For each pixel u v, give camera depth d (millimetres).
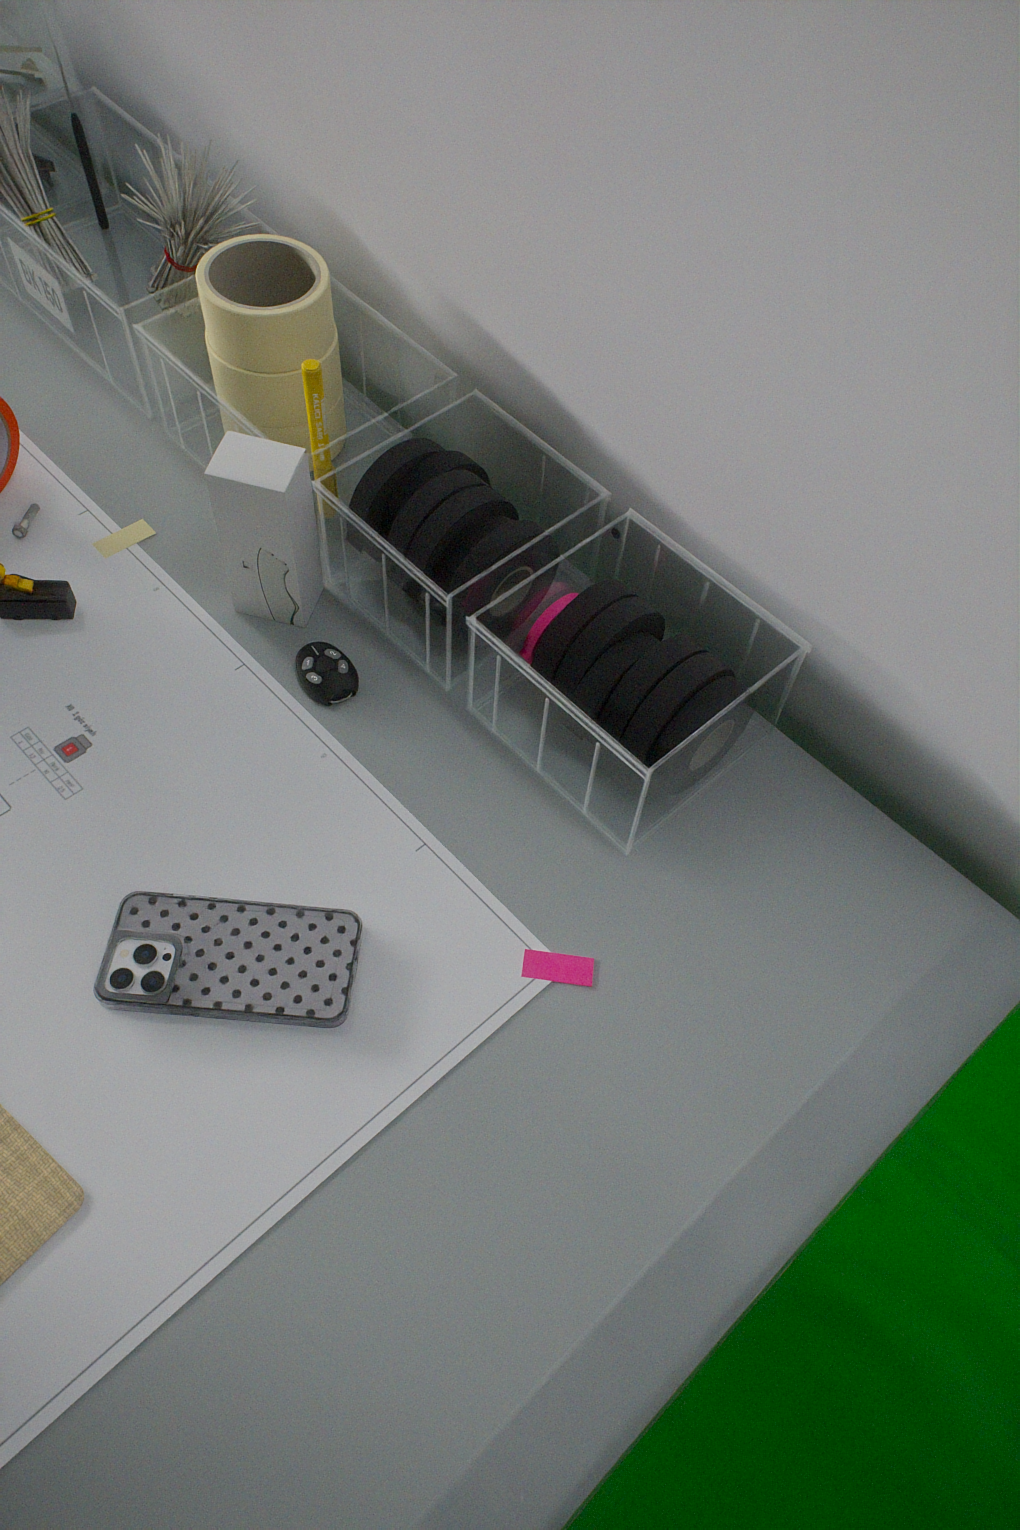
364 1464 585
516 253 799
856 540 712
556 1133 676
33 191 998
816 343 654
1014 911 795
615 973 732
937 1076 707
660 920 754
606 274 746
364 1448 589
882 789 824
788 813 804
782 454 718
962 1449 1422
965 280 572
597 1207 655
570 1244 643
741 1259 644
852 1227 1547
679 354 736
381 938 736
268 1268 630
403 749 818
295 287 904
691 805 804
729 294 681
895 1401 1443
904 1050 714
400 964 727
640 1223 651
